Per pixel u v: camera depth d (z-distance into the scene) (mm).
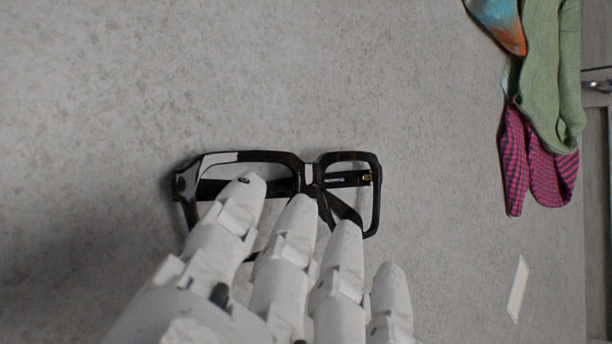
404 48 354
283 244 139
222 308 92
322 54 289
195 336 64
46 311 176
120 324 75
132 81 203
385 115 333
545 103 512
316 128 283
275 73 262
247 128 246
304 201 170
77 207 185
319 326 130
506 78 480
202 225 123
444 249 385
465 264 409
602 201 730
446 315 383
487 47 457
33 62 176
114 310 194
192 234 124
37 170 176
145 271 204
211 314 80
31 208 174
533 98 482
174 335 61
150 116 208
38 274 175
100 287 190
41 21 179
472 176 424
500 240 461
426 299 363
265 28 258
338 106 298
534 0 498
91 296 188
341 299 137
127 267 199
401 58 351
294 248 142
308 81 280
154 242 208
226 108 237
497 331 449
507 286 469
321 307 137
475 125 432
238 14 245
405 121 351
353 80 310
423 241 363
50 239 178
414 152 358
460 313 400
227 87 238
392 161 337
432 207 374
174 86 217
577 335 621
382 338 141
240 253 122
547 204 547
